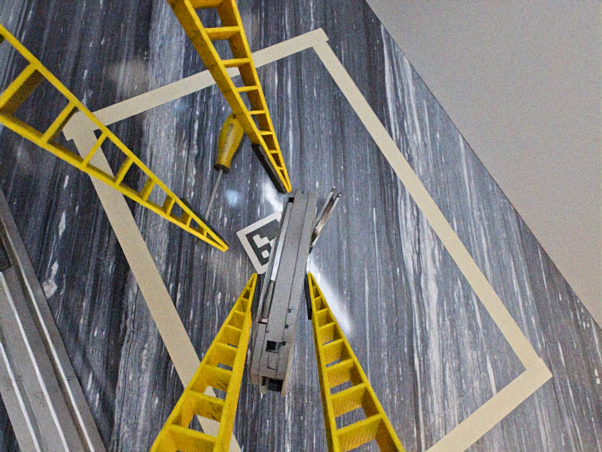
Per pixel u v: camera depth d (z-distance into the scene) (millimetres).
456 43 355
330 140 387
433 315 346
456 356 337
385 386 319
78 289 304
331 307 333
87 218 323
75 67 366
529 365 346
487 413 326
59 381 269
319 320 114
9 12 373
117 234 322
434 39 380
